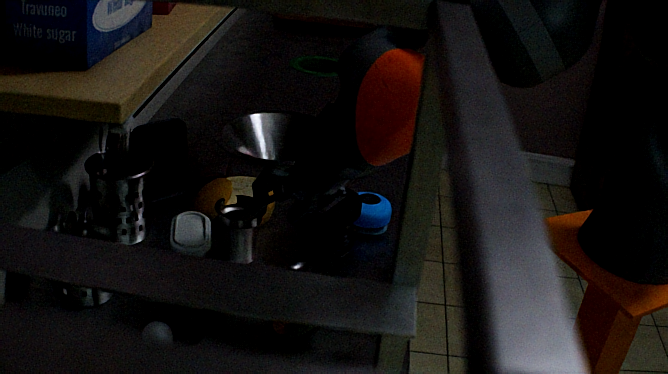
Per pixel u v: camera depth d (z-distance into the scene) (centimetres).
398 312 56.9
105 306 103.5
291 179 102.8
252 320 104.8
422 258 59.1
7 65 81.1
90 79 78.5
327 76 203.7
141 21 94.4
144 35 94.9
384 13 50.4
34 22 79.5
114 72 81.0
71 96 73.6
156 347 15.2
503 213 22.2
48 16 78.9
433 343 250.3
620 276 123.5
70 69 81.0
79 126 82.3
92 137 130.6
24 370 13.9
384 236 129.4
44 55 81.2
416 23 50.4
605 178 317.4
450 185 28.1
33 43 80.8
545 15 80.6
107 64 83.4
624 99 120.4
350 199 119.7
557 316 17.5
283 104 181.4
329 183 100.4
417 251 58.8
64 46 80.2
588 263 127.3
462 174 25.1
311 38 236.7
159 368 14.6
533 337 16.7
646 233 121.0
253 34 235.2
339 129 93.3
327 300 57.5
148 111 163.6
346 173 96.3
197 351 15.3
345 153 94.3
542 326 17.1
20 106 74.3
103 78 79.0
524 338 16.6
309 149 100.6
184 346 15.4
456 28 42.4
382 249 125.5
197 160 149.3
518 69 83.9
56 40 80.1
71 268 57.5
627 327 136.3
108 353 14.8
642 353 250.3
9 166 85.9
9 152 85.0
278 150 174.9
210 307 55.3
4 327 15.0
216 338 100.2
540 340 16.6
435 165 55.2
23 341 14.7
